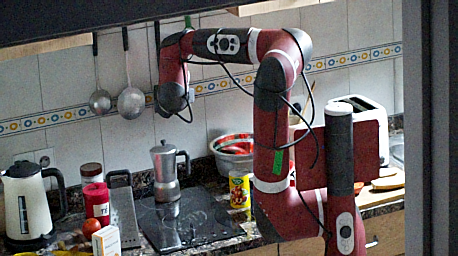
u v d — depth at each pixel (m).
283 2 3.549
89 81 3.703
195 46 3.121
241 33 3.058
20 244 3.437
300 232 3.071
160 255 3.340
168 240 3.423
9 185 3.411
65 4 0.953
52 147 3.699
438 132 1.162
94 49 3.665
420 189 1.195
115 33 3.697
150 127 3.829
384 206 3.563
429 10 1.141
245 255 3.430
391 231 3.623
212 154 3.945
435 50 1.142
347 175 2.986
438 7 1.123
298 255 3.505
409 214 1.254
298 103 4.034
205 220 3.543
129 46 3.728
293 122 3.949
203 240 3.404
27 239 3.431
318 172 3.025
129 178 3.366
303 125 3.867
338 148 2.960
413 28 1.156
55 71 3.649
